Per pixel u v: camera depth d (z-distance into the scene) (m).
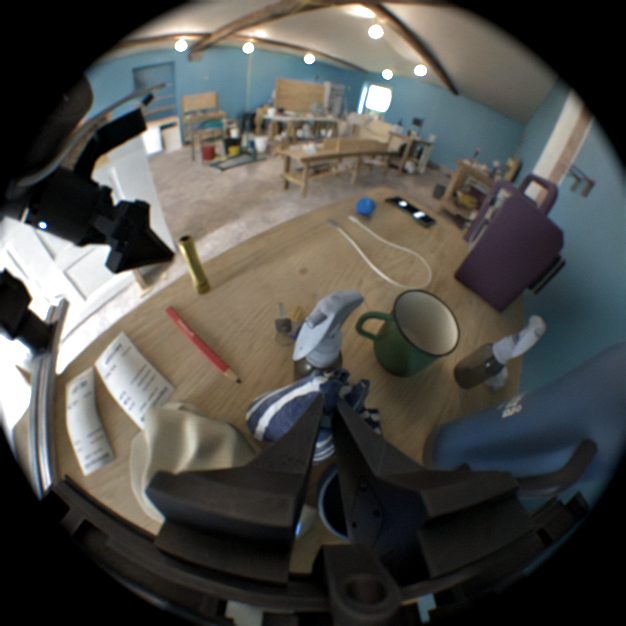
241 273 0.340
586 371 0.063
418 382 0.270
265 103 4.314
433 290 0.386
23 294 0.108
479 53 0.948
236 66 2.839
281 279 0.344
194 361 0.244
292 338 0.283
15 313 0.093
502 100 2.085
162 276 1.279
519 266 0.299
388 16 0.844
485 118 3.320
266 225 1.772
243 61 2.813
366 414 0.216
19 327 0.108
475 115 3.458
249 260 0.361
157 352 0.239
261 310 0.304
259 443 0.203
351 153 2.082
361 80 4.668
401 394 0.258
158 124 2.795
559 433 0.064
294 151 1.774
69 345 0.828
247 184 2.286
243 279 0.333
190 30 1.036
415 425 0.234
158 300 0.286
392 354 0.244
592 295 0.187
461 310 0.367
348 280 0.364
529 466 0.077
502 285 0.346
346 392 0.106
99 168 0.578
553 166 0.741
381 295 0.355
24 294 0.111
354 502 0.054
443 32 0.856
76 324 0.895
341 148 1.947
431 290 0.384
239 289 0.321
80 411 0.151
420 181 3.537
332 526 0.121
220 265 0.345
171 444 0.136
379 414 0.240
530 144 1.295
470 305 0.381
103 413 0.170
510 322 0.376
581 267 0.241
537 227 0.235
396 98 4.562
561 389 0.079
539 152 0.846
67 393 0.159
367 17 1.022
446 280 0.413
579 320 0.207
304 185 1.994
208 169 2.599
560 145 0.593
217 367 0.242
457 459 0.150
